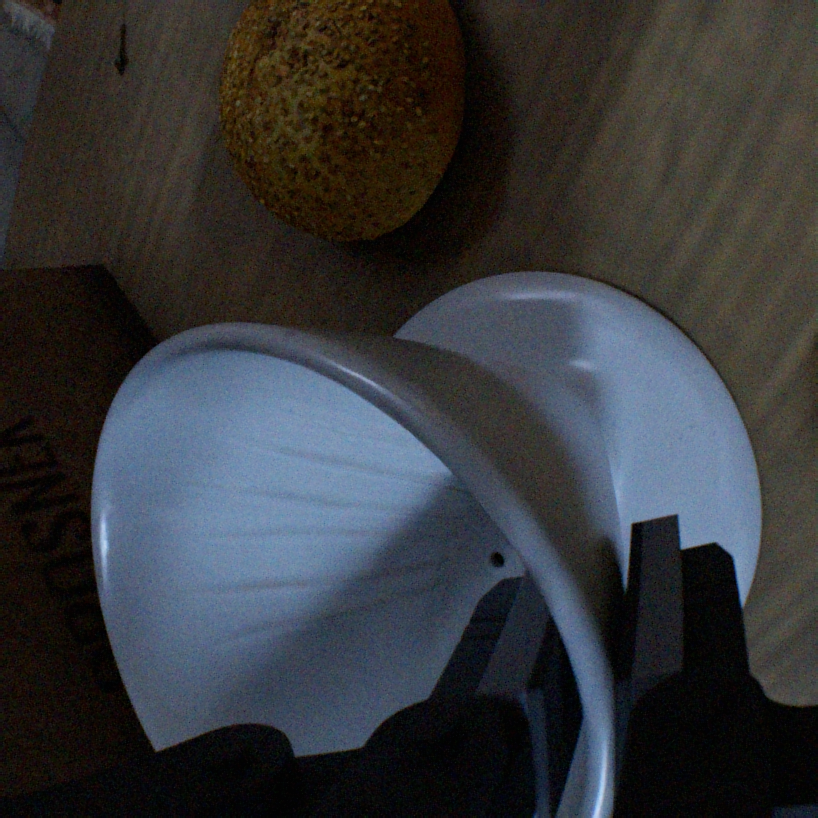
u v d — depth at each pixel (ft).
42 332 0.809
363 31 0.449
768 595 0.316
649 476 0.386
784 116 0.303
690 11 0.343
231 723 0.441
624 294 0.408
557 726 0.175
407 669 0.484
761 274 0.330
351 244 0.609
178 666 0.456
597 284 0.423
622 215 0.408
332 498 0.466
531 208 0.466
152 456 0.435
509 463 0.219
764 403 0.330
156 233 0.856
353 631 0.494
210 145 0.757
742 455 0.335
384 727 0.168
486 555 0.481
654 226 0.390
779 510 0.317
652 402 0.385
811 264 0.300
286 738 0.177
